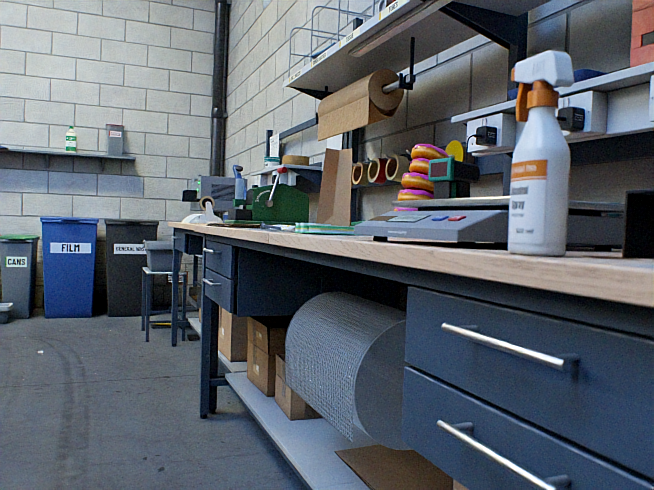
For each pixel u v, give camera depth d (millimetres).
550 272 529
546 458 585
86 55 5377
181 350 3863
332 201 1810
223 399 2838
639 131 1095
